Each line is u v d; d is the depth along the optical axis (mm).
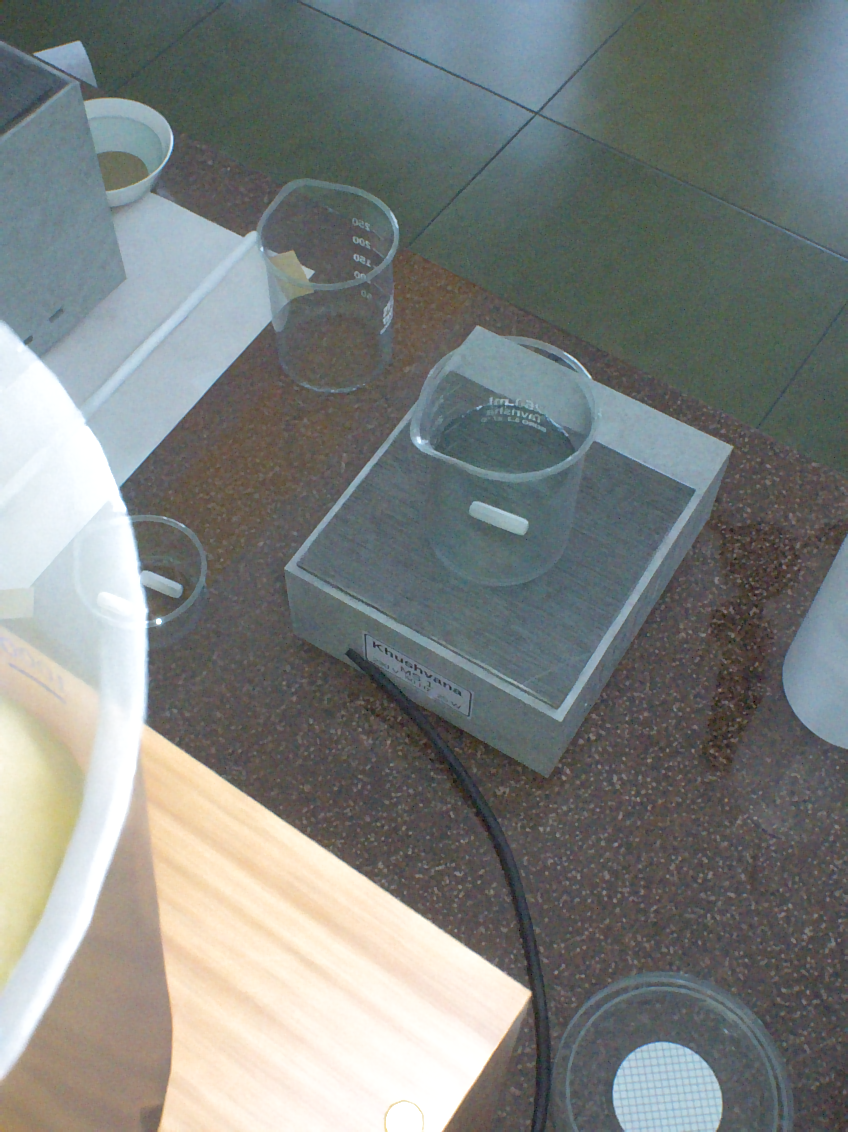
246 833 251
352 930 242
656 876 645
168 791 255
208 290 829
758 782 670
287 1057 230
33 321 770
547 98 2270
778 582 730
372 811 660
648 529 658
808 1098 593
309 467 767
